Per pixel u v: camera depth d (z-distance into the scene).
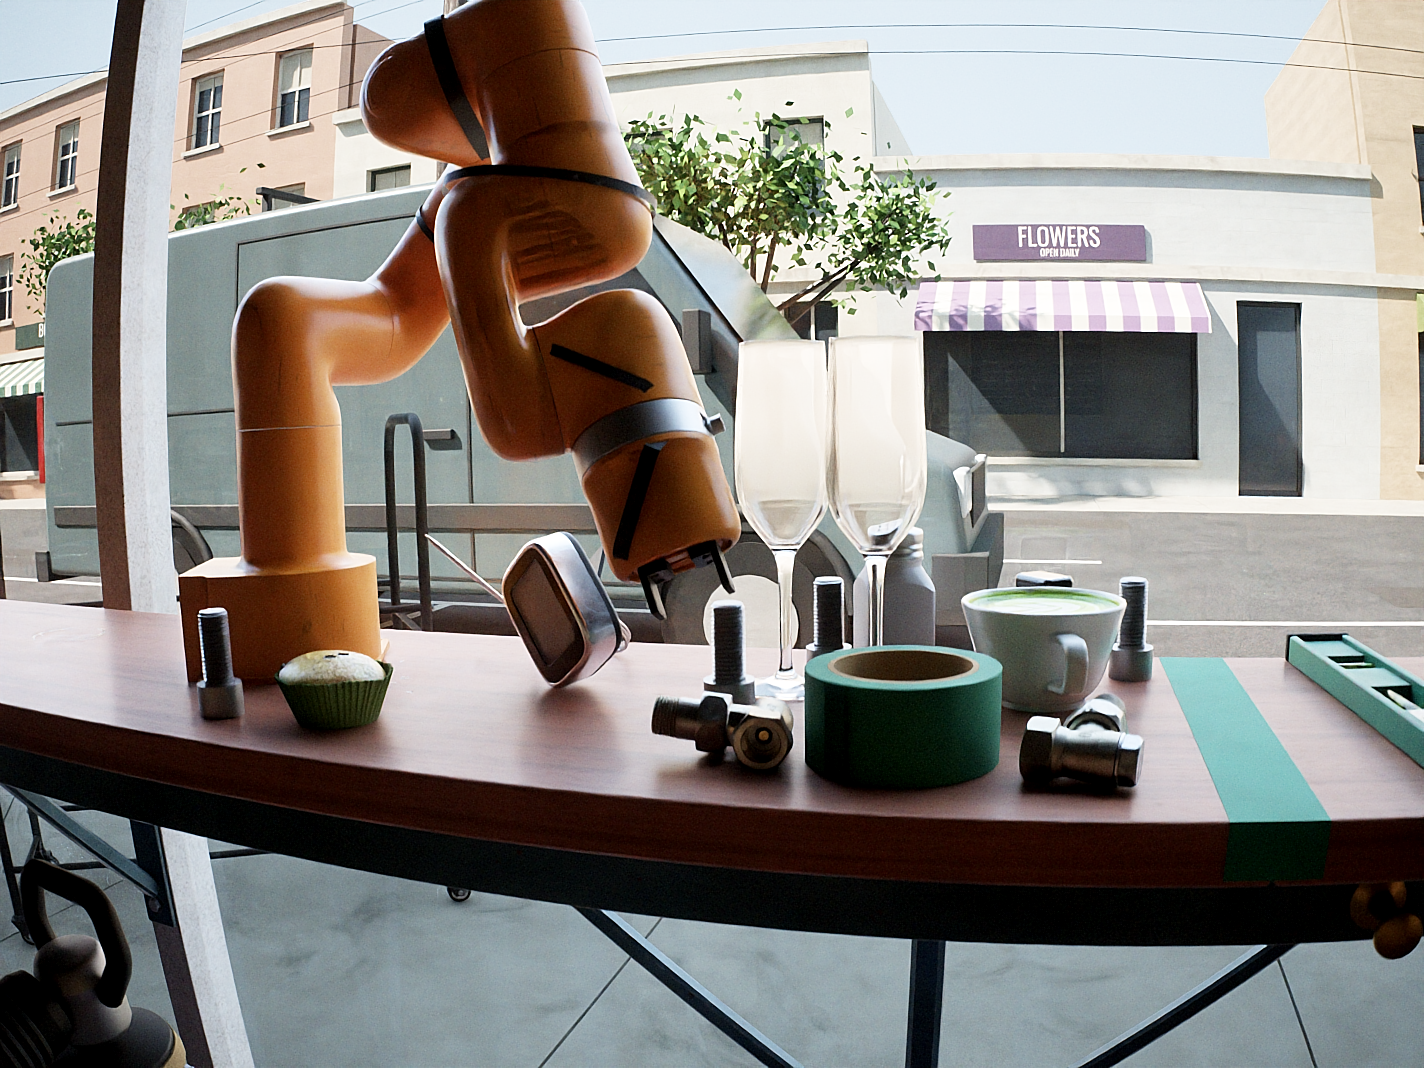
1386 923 0.423
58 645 0.825
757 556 4.797
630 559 0.584
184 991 1.100
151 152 1.028
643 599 5.005
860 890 0.532
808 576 4.750
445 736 0.604
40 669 0.734
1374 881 0.423
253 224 5.322
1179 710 0.621
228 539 5.559
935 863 0.474
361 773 0.546
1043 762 0.499
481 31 0.609
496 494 5.103
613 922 0.832
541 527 5.046
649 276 4.803
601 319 0.604
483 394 0.594
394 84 0.638
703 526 0.580
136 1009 0.722
